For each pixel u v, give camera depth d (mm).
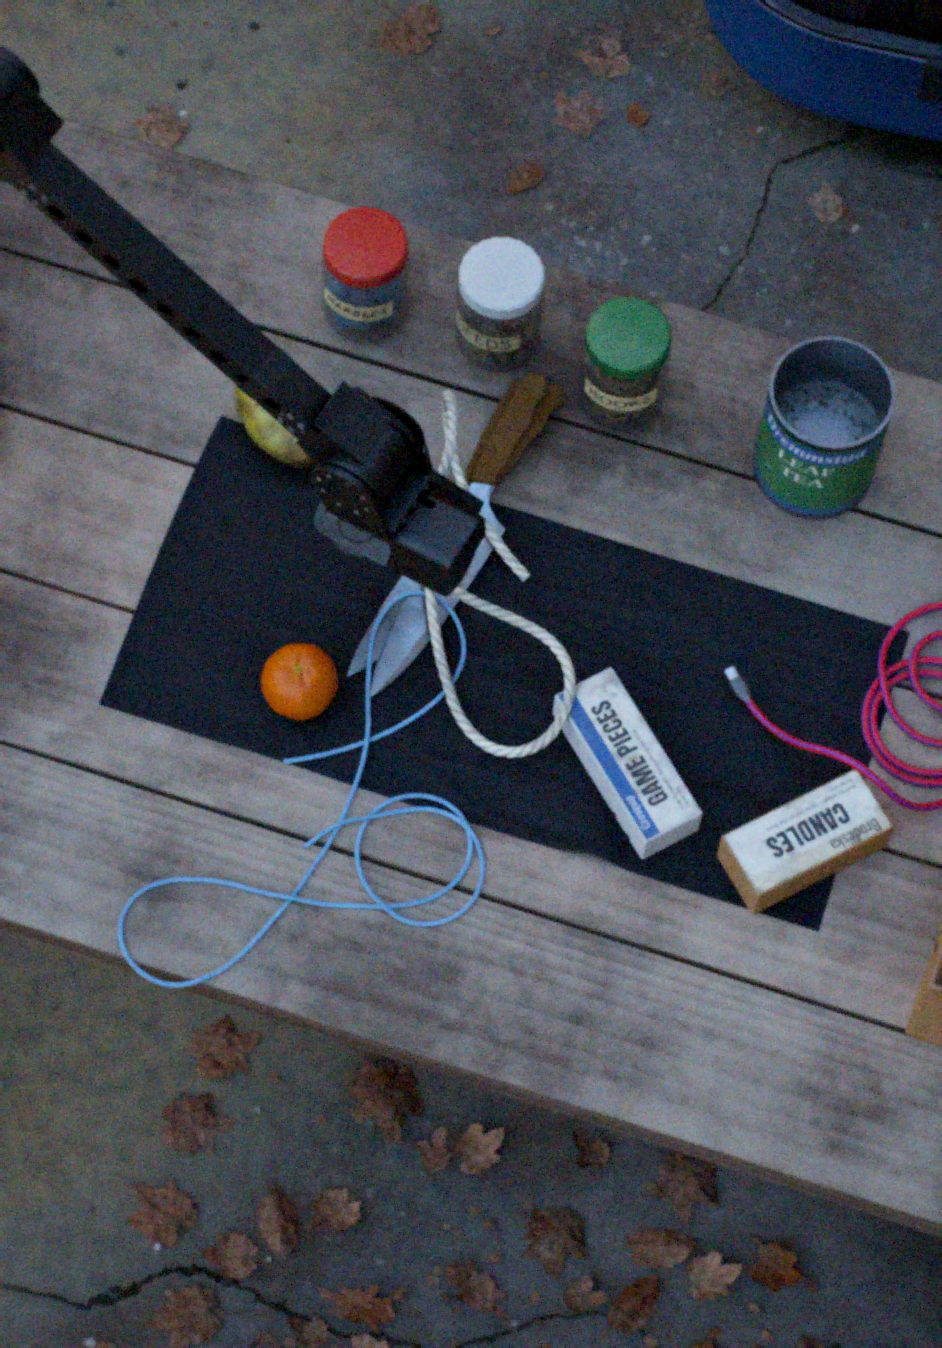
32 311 3034
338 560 2945
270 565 2941
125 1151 3553
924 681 2919
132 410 2998
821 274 4005
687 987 2802
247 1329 3482
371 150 4052
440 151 4055
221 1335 3479
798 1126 2757
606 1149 3566
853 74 3898
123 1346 3471
